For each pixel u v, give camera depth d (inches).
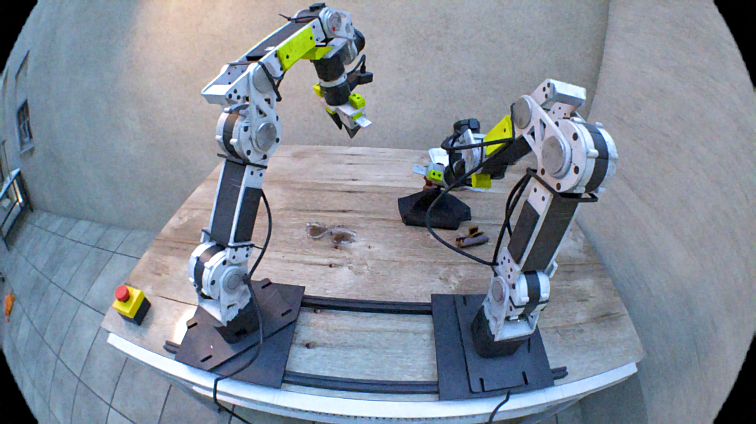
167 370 15.90
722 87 8.97
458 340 19.14
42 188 62.07
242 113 13.72
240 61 14.00
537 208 12.53
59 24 23.57
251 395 15.90
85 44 33.06
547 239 13.23
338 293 23.65
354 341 20.07
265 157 15.95
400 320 21.70
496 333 15.74
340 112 22.55
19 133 45.11
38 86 33.67
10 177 45.16
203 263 14.78
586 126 9.62
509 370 16.53
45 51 26.55
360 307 21.77
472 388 15.71
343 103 22.38
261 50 14.11
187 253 26.01
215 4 35.06
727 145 11.05
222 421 33.94
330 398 16.44
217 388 15.81
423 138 50.11
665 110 23.28
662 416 14.18
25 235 55.25
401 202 34.33
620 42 29.80
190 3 34.15
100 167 55.80
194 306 21.07
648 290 27.05
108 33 33.61
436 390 16.29
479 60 40.69
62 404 18.07
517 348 16.82
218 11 35.96
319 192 35.81
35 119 41.35
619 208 35.92
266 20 37.78
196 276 14.80
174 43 38.60
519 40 37.62
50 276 46.11
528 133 12.62
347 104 22.35
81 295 45.96
